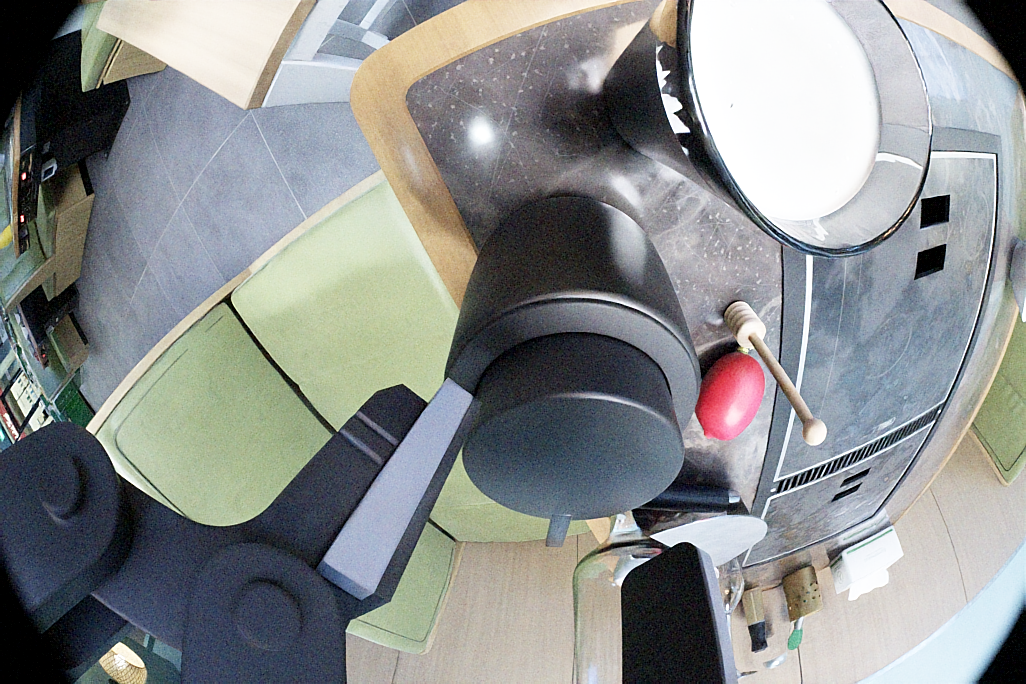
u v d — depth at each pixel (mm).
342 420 834
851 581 456
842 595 531
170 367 468
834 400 244
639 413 77
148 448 390
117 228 924
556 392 77
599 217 132
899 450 290
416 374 705
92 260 1048
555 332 94
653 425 80
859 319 192
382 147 164
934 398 228
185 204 888
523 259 110
